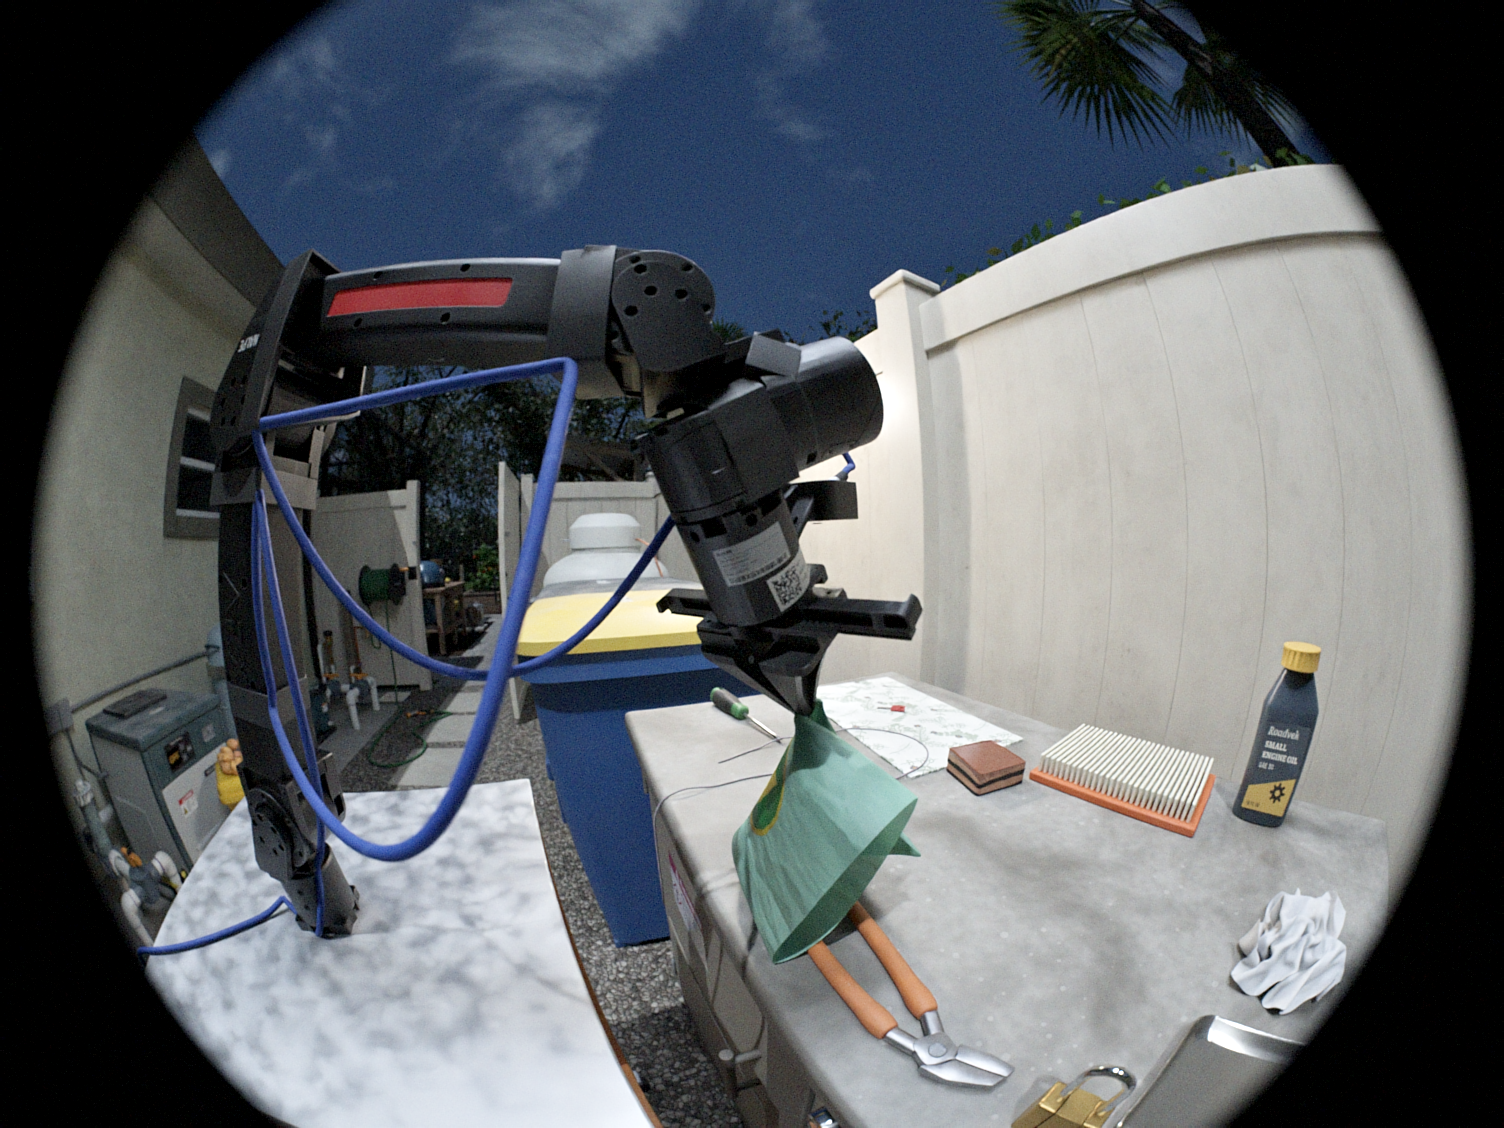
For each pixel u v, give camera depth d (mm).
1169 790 307
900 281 974
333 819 105
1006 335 771
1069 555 710
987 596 907
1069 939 207
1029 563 799
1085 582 679
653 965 976
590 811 945
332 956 133
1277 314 229
